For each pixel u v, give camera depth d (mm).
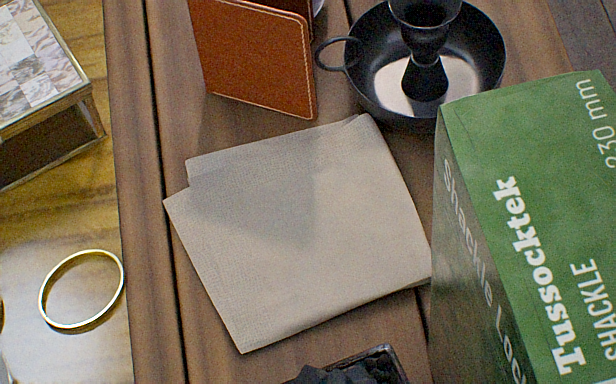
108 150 838
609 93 511
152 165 831
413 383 725
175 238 797
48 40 815
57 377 742
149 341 755
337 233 784
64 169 832
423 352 736
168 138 843
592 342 446
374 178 799
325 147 823
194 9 788
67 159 832
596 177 488
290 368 737
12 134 785
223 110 853
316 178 809
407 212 780
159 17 909
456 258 545
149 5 917
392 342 741
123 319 762
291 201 800
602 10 1826
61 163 835
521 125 505
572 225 476
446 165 521
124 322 761
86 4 919
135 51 891
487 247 476
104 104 861
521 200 484
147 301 771
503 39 824
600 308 454
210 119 850
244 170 817
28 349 755
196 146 837
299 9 845
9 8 836
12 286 782
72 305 770
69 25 908
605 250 468
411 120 796
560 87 515
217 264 778
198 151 835
